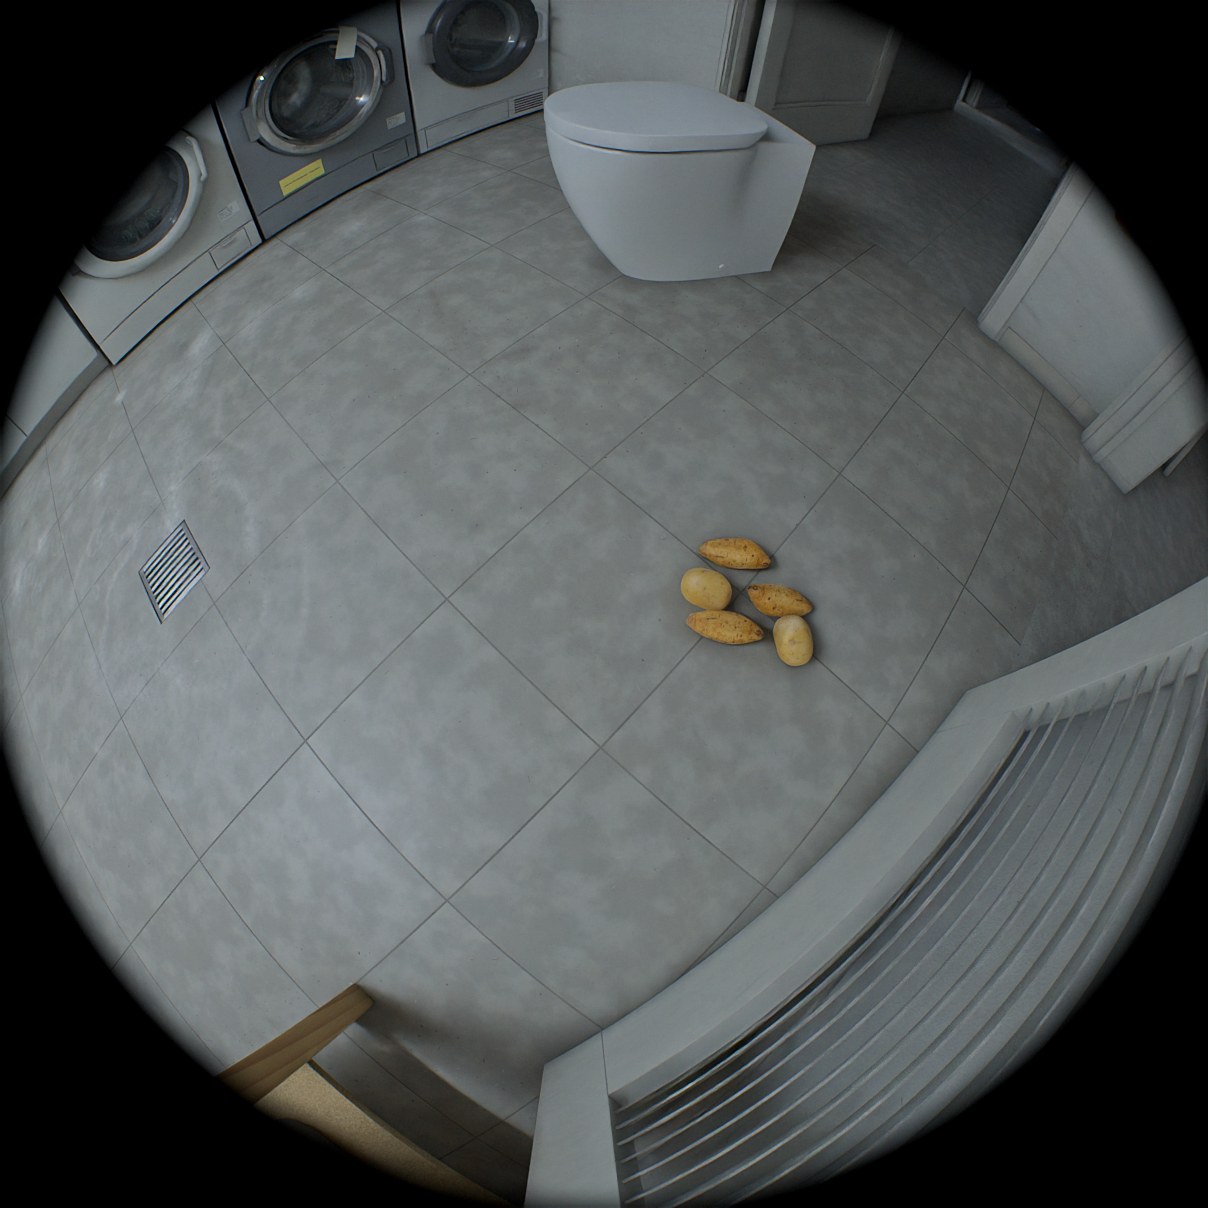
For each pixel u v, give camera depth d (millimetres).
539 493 945
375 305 1111
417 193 1313
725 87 1157
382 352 1055
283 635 831
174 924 620
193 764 735
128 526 885
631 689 835
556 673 838
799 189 960
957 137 2094
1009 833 548
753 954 598
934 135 1998
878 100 1498
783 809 778
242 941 634
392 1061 588
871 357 1125
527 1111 572
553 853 743
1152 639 390
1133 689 407
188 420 986
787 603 842
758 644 869
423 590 873
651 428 1005
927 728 829
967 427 1076
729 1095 534
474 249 1193
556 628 863
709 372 1065
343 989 630
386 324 1087
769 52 1033
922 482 1006
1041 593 936
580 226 1242
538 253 1190
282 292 1140
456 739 794
